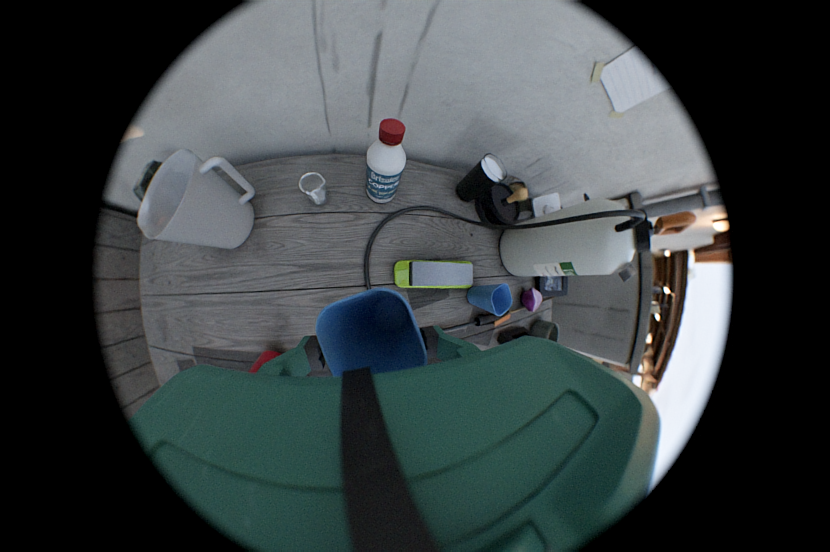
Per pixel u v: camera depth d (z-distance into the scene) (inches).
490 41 2.69
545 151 10.68
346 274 11.40
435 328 4.07
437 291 13.75
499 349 2.52
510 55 3.18
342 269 11.31
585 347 20.70
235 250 8.39
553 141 9.04
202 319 6.90
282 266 9.82
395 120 5.87
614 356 14.28
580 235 7.61
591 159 9.07
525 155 12.10
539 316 19.16
